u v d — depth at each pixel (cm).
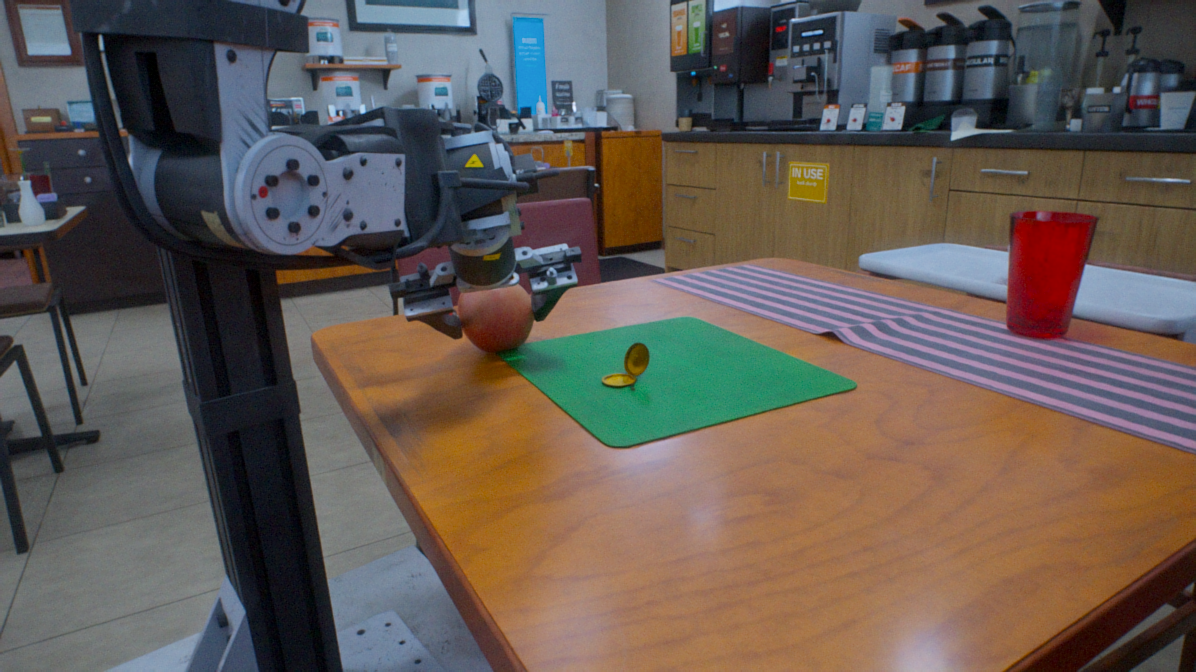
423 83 481.3
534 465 48.9
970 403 57.1
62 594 155.2
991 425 53.0
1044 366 64.5
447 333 68.8
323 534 176.5
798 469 47.3
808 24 328.8
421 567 83.9
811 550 38.4
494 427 55.3
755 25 360.8
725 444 51.2
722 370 65.8
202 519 184.7
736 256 380.3
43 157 375.2
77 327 376.5
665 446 51.2
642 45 531.0
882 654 30.8
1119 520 40.1
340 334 81.5
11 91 395.3
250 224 32.0
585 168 225.6
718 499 43.8
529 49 534.5
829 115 315.7
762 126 355.8
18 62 392.3
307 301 418.8
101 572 162.9
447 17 505.5
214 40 29.5
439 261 117.5
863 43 323.8
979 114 291.6
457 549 39.4
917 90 322.2
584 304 91.8
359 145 37.9
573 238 130.5
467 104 528.8
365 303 409.9
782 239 347.9
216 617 55.0
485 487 46.1
